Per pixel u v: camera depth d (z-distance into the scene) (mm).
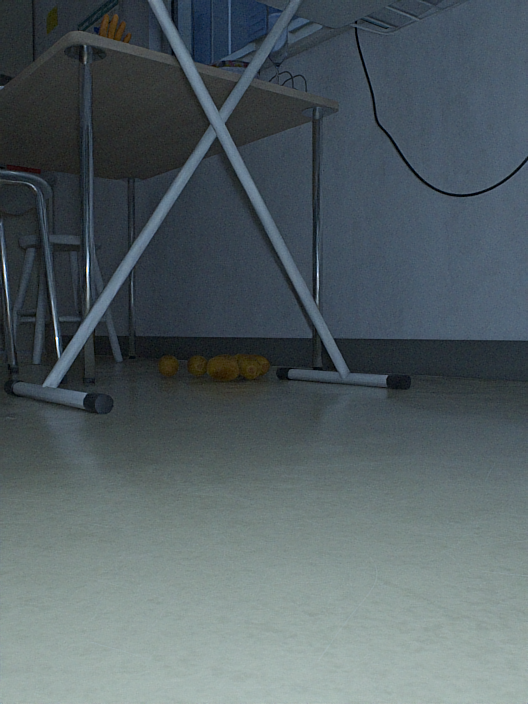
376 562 348
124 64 1597
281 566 343
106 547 373
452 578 326
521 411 984
